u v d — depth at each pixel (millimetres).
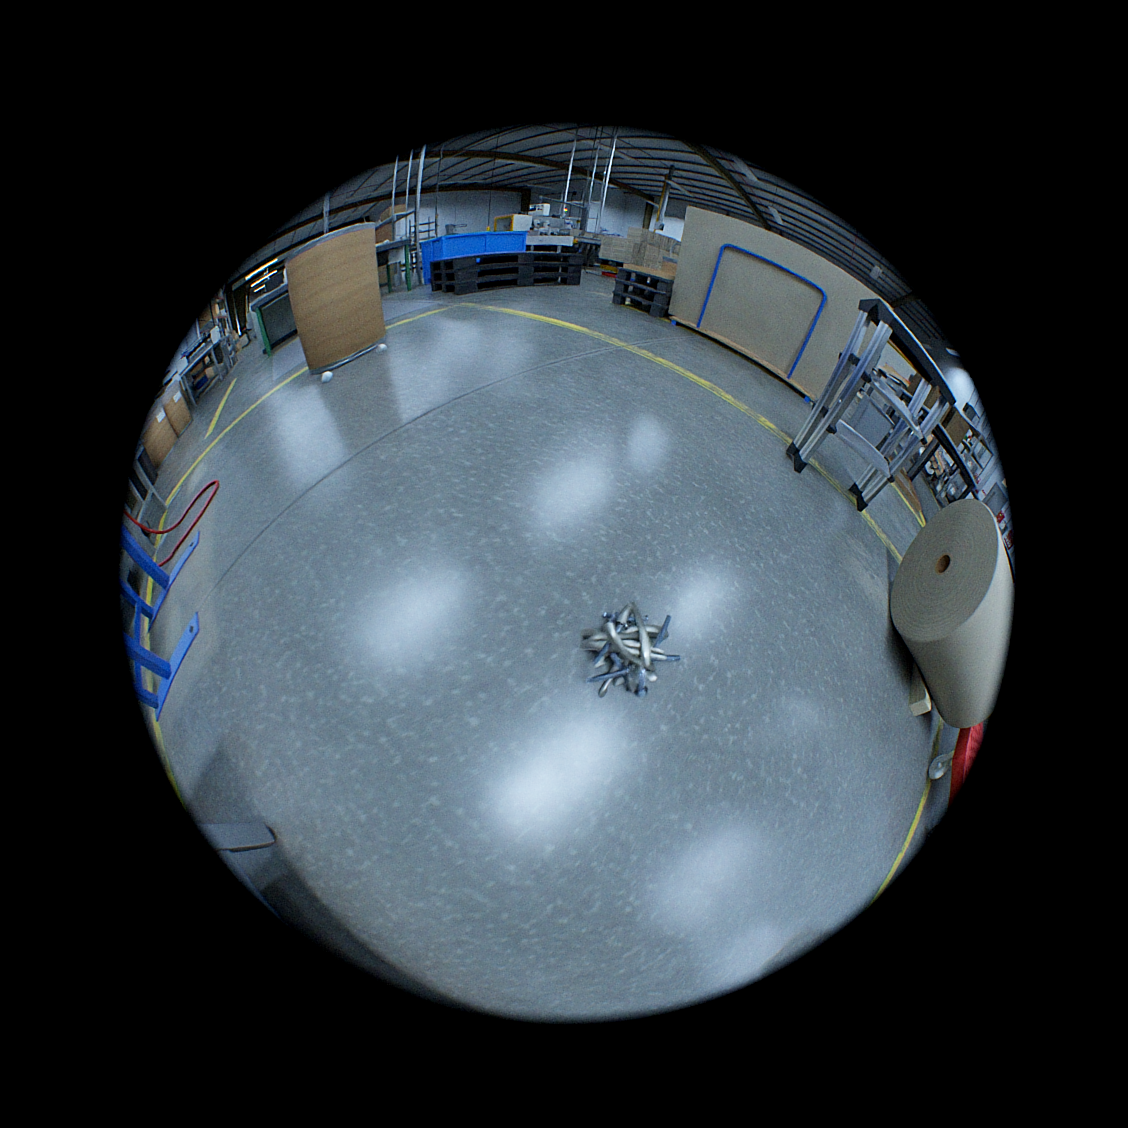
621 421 839
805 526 731
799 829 325
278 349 1770
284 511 573
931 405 646
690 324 1684
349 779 334
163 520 466
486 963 166
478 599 525
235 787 216
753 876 282
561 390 903
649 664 433
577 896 284
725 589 587
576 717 445
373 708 406
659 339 1413
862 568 694
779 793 377
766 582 609
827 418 658
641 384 1000
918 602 472
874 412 1044
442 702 432
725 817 362
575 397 886
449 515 607
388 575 526
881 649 549
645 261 2169
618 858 327
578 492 670
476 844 322
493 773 388
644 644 440
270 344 1800
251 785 243
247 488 605
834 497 859
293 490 611
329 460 673
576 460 724
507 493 649
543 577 559
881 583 680
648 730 442
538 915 256
